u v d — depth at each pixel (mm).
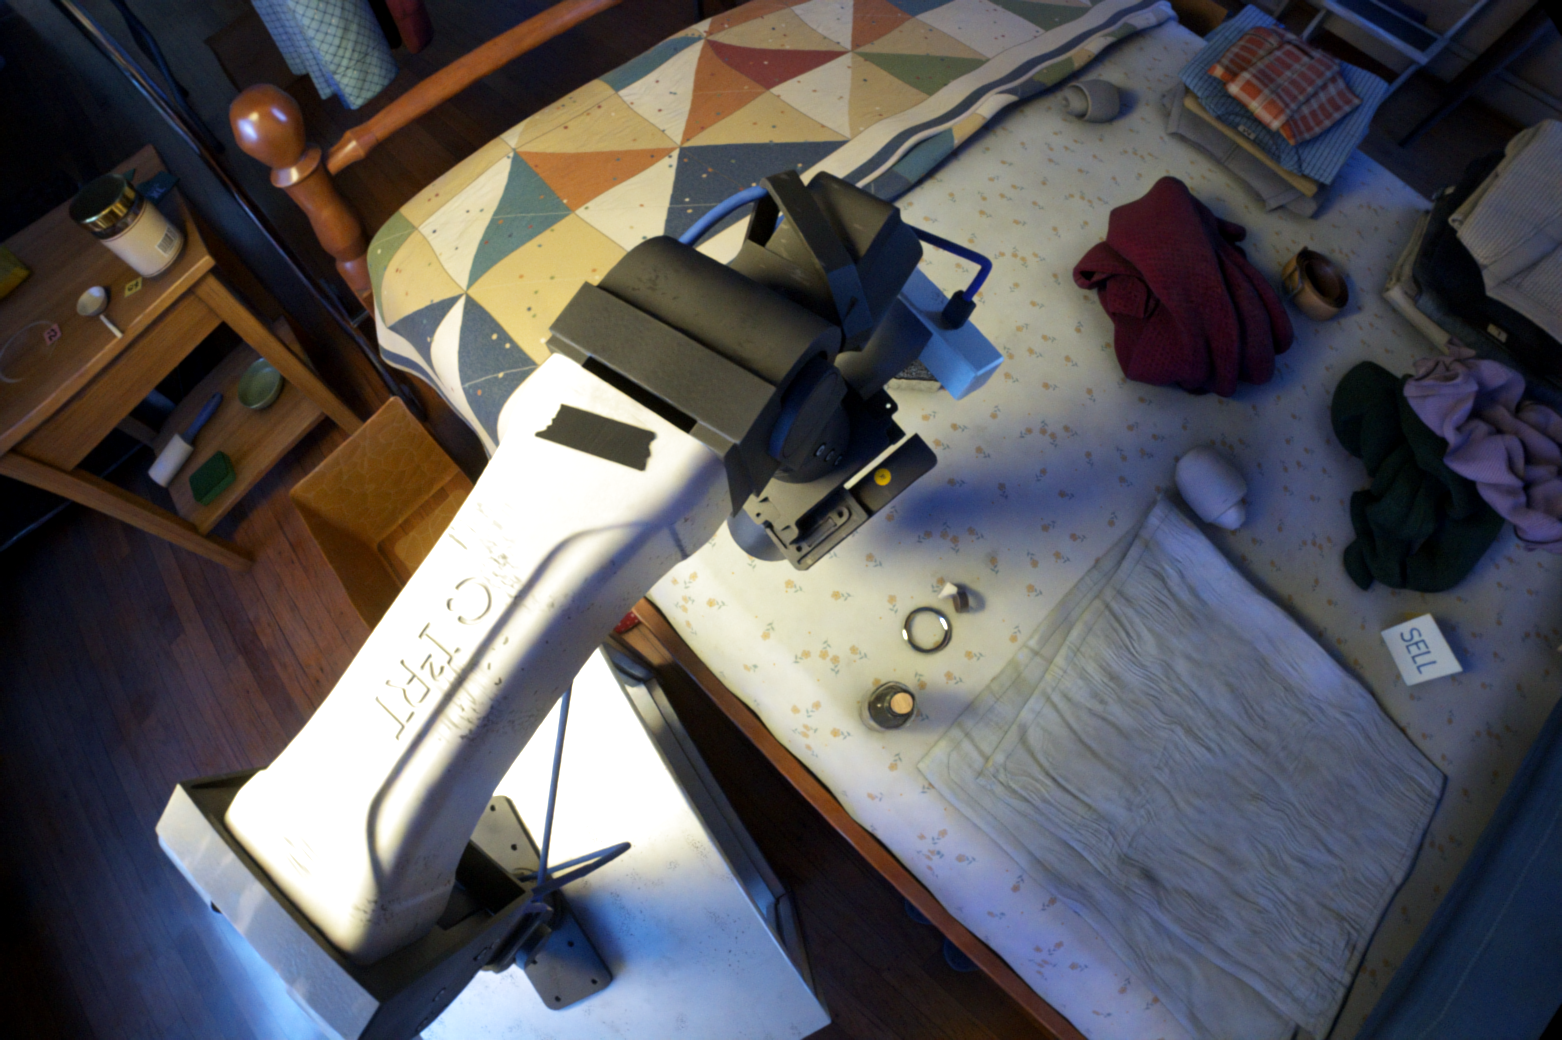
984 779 570
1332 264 728
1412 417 592
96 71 1888
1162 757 571
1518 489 497
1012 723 587
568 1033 515
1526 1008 397
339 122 1689
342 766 165
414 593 181
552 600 180
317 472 1006
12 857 1041
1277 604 620
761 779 1135
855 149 778
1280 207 804
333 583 1243
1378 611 615
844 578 633
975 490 661
